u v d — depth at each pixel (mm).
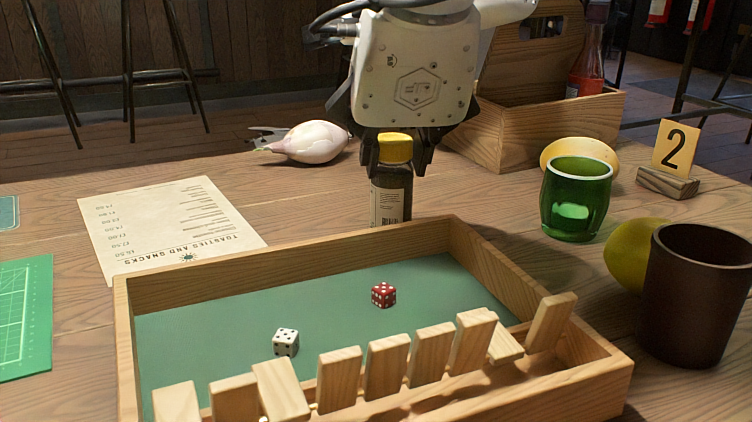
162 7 3484
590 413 381
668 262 415
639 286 494
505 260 486
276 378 374
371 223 612
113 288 448
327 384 344
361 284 518
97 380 423
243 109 3633
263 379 373
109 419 391
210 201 686
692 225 453
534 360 433
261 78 3891
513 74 793
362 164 567
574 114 781
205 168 779
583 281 543
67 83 3271
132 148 3008
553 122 770
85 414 395
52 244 596
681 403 408
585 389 368
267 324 466
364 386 366
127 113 3368
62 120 3401
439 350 366
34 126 3300
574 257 581
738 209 680
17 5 3200
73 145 3038
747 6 4307
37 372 427
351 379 350
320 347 442
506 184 740
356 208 675
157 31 3524
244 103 3749
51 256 570
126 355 378
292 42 3879
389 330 460
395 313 480
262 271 502
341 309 485
